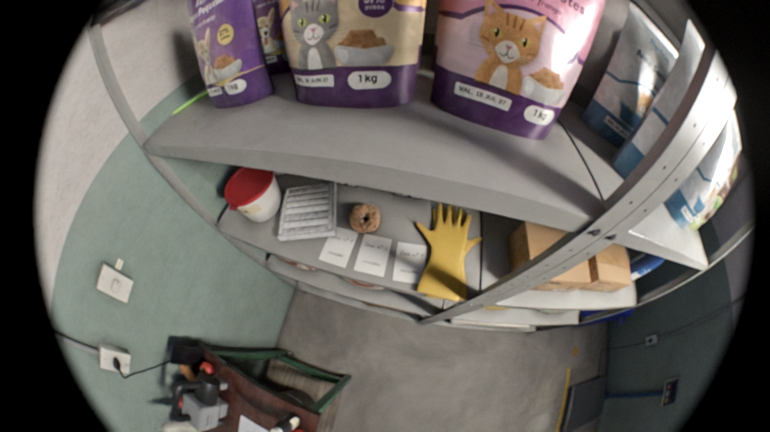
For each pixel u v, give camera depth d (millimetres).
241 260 772
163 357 268
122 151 175
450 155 169
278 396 400
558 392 842
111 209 163
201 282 529
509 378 993
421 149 172
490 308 735
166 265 370
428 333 1218
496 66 148
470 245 553
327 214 574
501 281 380
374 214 575
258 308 913
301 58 165
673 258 126
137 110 186
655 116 97
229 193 487
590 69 276
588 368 894
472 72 164
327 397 577
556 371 957
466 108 197
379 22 136
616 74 164
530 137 198
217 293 615
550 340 1119
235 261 731
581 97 350
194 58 299
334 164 167
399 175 162
